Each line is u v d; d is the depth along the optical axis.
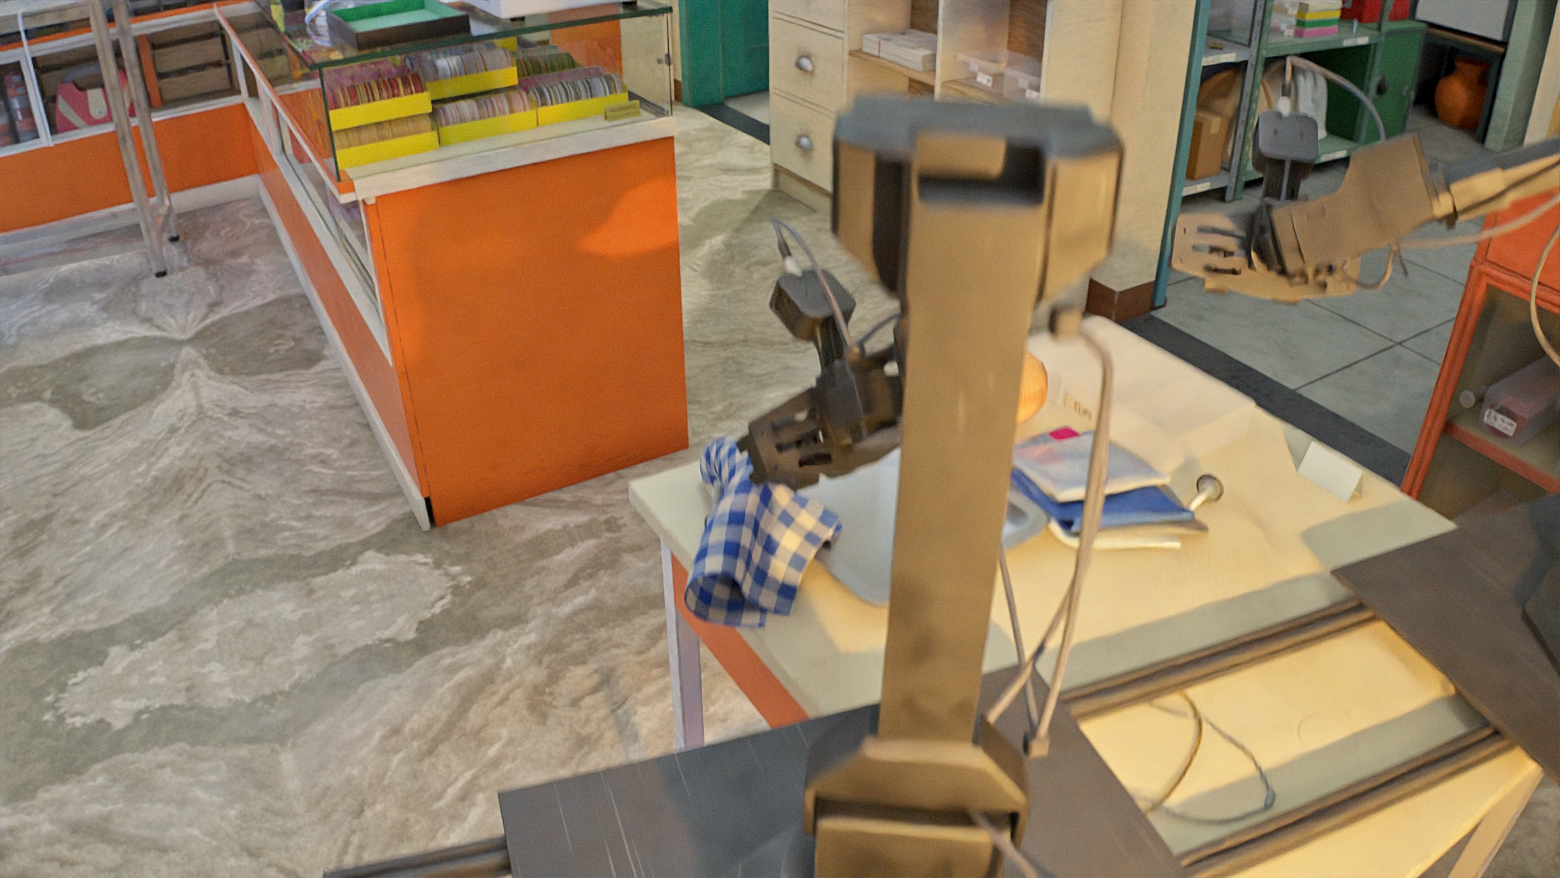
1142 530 0.905
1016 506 0.935
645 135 2.055
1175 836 0.660
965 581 0.417
